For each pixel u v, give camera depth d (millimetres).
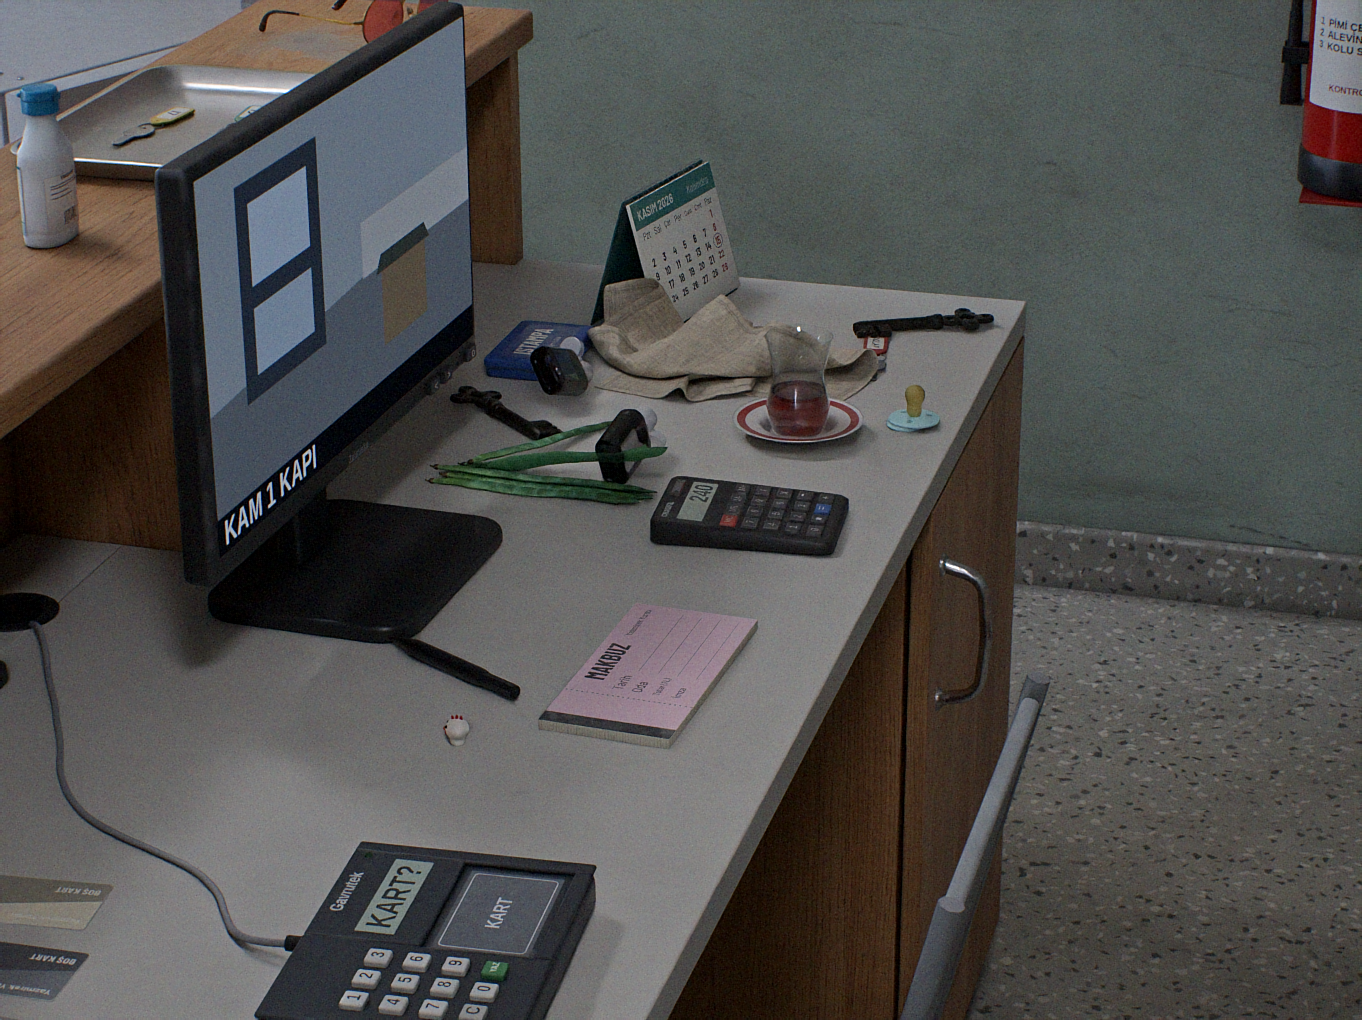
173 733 2019
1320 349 3817
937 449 2491
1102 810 3458
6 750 1996
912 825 2572
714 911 1829
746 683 2085
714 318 2655
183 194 1896
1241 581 3958
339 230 2133
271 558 2255
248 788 1946
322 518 2267
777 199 3942
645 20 3896
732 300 2847
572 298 2855
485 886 1772
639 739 1998
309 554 2251
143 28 3432
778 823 2604
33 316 2058
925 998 1689
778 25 3849
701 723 2029
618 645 2125
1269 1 3663
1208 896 3275
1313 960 3150
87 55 3317
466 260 2383
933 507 2463
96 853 1867
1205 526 3955
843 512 2340
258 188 1995
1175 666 3809
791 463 2463
